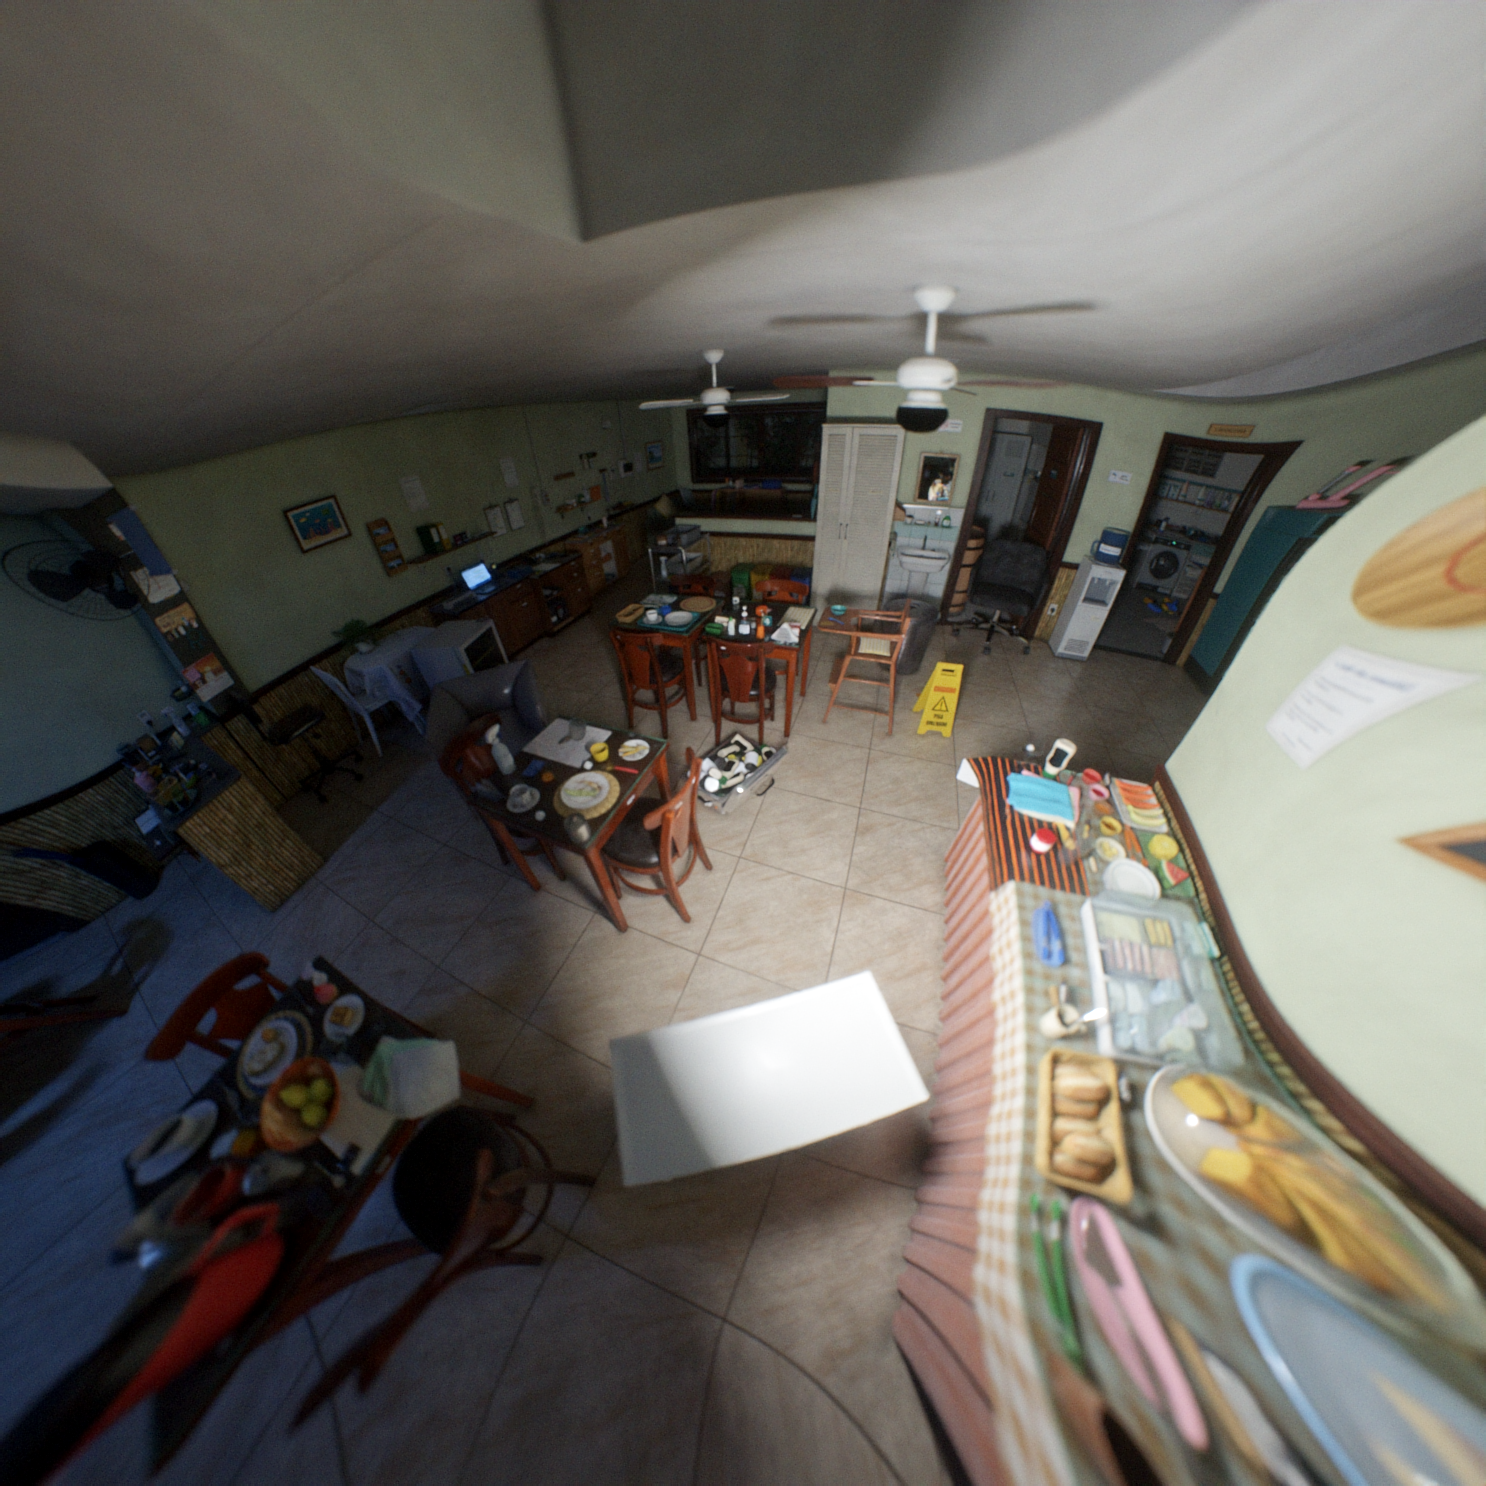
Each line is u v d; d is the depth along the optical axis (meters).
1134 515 3.078
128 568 1.739
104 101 0.328
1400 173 0.580
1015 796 1.534
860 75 0.413
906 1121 1.345
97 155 0.362
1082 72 0.371
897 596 4.473
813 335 1.824
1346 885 0.706
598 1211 1.185
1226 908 0.989
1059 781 1.606
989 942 1.388
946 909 2.007
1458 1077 0.599
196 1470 0.846
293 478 2.521
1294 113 0.438
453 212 0.464
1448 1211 0.597
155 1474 0.532
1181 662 3.559
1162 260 0.630
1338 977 0.691
